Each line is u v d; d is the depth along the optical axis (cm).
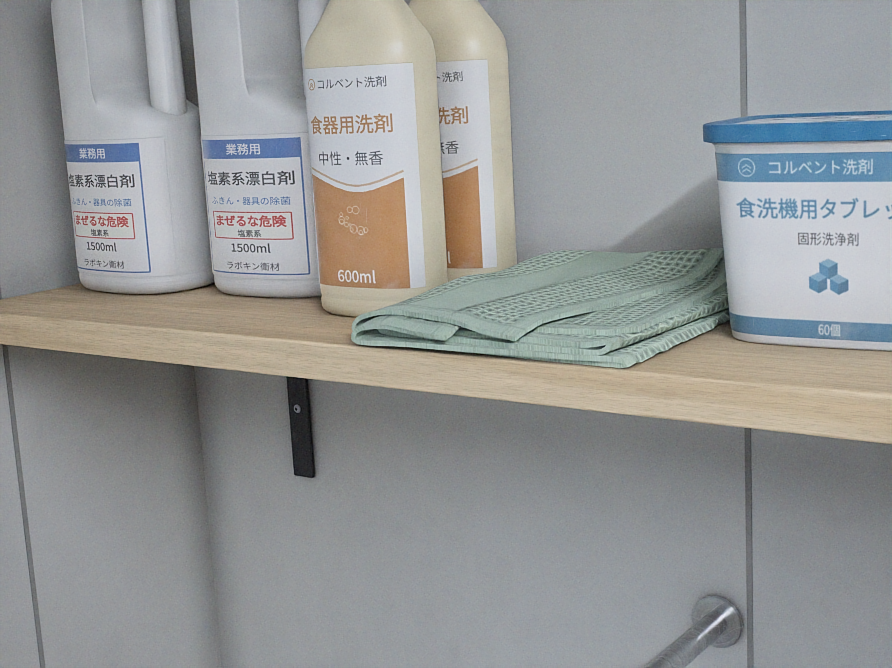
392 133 77.3
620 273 79.7
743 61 82.5
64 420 104.4
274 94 87.7
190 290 95.6
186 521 115.9
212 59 88.4
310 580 112.3
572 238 91.8
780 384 59.3
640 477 92.2
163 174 92.5
